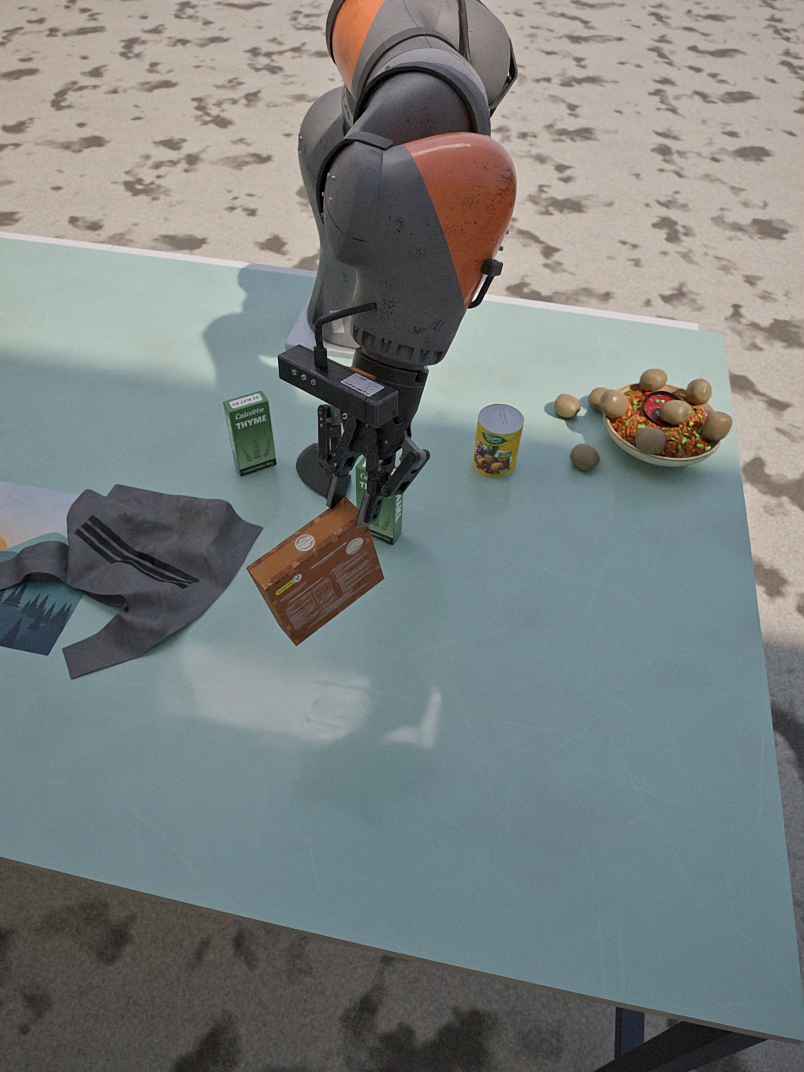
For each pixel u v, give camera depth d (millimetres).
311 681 1053
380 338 699
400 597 1151
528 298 3205
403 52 779
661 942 847
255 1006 1500
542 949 839
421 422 1414
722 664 1088
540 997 1524
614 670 1077
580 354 1567
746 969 830
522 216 3682
